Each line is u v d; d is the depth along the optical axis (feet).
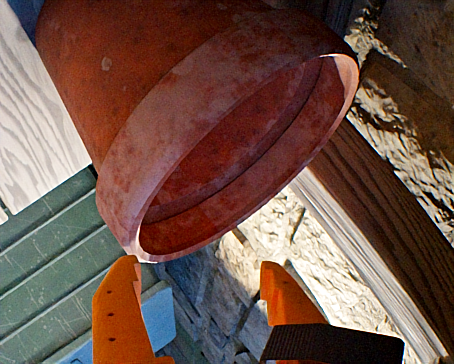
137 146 0.720
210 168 1.087
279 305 0.503
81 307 3.656
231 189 1.099
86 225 3.792
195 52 0.673
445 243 1.018
